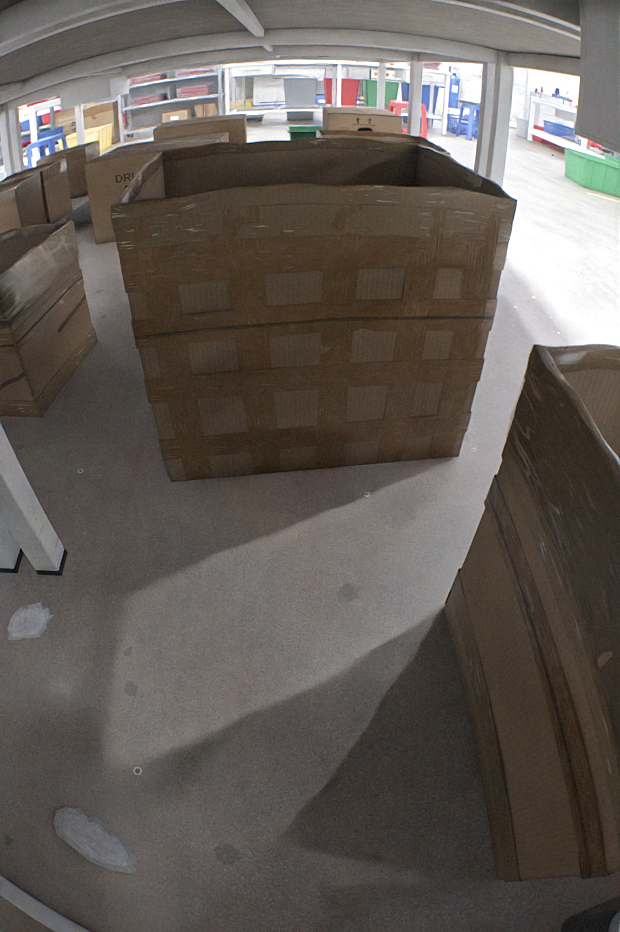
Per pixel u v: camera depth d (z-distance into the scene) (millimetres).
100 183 1706
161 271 654
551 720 410
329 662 720
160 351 750
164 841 516
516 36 682
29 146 2730
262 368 802
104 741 612
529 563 480
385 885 481
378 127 2438
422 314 766
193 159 909
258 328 747
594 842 288
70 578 802
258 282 691
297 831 541
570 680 387
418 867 498
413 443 975
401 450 980
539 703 443
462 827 537
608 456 336
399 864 503
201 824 540
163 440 882
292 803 570
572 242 2078
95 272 1684
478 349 831
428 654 728
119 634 737
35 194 1956
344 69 6331
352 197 611
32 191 1916
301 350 789
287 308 730
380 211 630
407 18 724
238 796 574
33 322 991
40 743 593
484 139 1389
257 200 598
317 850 521
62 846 481
